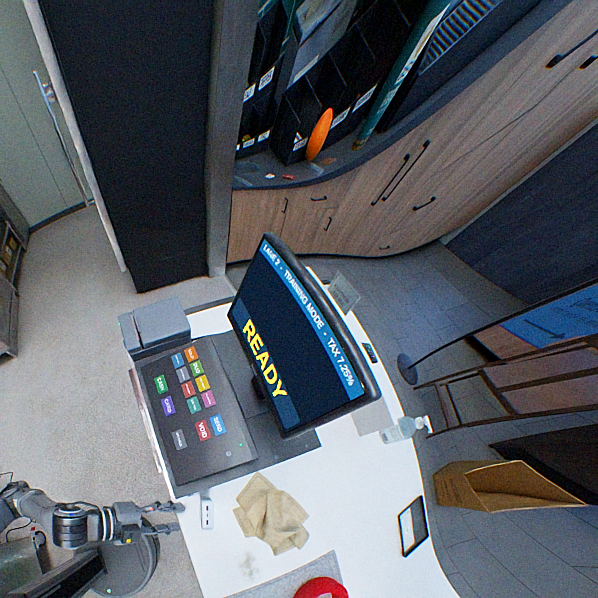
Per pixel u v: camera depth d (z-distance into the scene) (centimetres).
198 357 57.5
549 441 118.0
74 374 173.8
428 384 127.3
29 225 215.2
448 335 153.2
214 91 65.2
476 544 120.1
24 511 47.6
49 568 149.3
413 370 149.0
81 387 171.2
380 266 174.2
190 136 70.4
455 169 121.0
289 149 92.8
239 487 65.9
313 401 32.4
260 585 60.1
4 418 173.5
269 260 30.3
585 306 122.5
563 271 145.2
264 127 100.2
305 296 27.1
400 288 167.3
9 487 53.5
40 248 215.5
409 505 58.2
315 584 54.7
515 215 152.2
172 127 67.5
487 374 95.1
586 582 115.0
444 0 78.7
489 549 119.1
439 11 79.4
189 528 65.1
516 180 149.8
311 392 32.2
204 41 60.7
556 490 102.4
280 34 90.1
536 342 130.8
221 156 76.5
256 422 58.0
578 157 142.6
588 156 141.3
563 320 125.6
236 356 61.5
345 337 24.0
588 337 79.7
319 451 65.6
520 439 128.0
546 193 146.8
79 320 183.2
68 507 38.4
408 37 88.7
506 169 138.3
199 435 55.1
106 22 55.8
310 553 60.7
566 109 126.6
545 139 134.8
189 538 64.6
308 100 90.5
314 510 62.8
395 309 162.9
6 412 174.3
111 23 56.0
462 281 162.7
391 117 91.4
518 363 94.9
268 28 92.0
